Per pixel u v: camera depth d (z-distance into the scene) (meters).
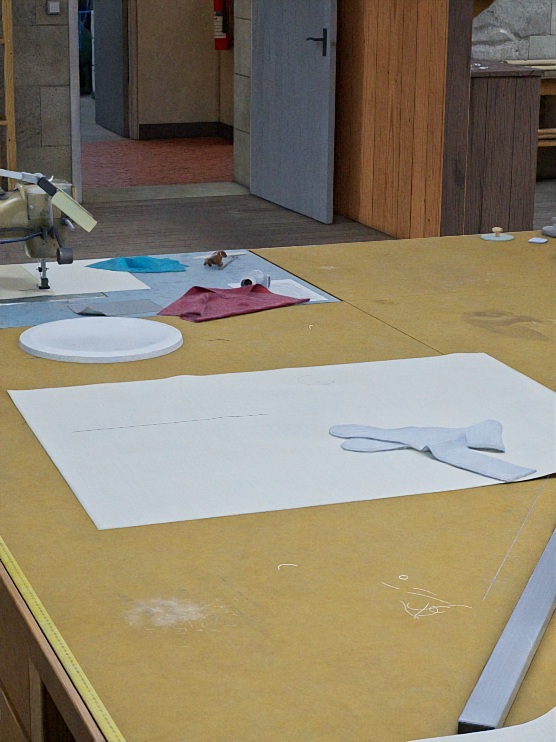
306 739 1.707
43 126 9.483
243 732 1.720
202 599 2.055
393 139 8.643
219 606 2.035
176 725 1.734
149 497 2.411
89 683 1.826
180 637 1.946
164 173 10.842
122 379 3.029
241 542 2.244
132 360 3.156
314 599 2.059
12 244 8.442
